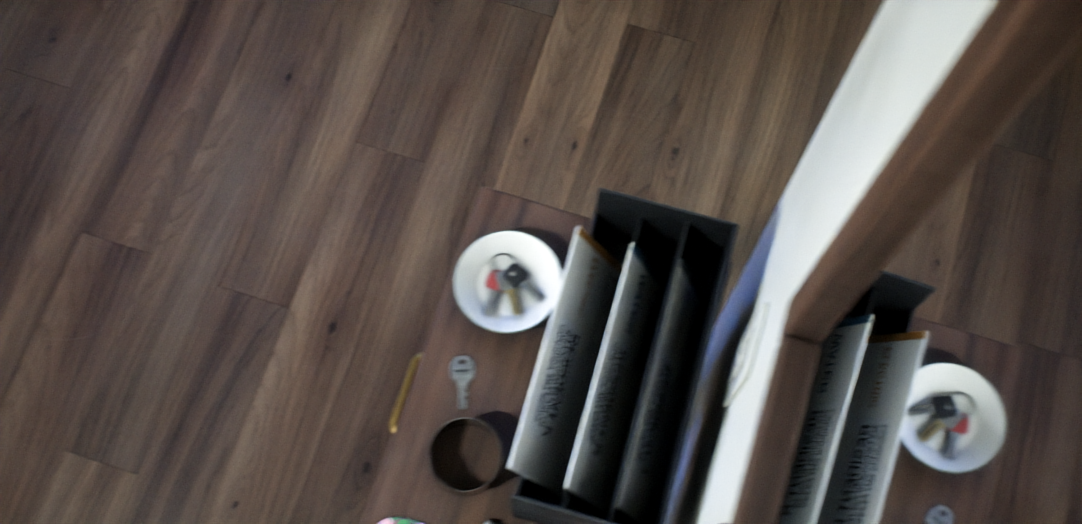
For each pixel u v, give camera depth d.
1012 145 0.364
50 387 2.045
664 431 1.190
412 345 2.073
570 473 1.108
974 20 0.541
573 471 1.113
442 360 1.243
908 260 0.464
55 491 1.991
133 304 2.091
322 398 2.043
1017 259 0.324
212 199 2.152
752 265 1.359
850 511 0.432
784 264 1.026
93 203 2.148
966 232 0.388
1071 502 0.239
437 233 2.136
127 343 2.069
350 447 2.018
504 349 1.247
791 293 0.914
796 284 0.900
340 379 2.053
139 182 2.161
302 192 2.158
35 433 2.020
